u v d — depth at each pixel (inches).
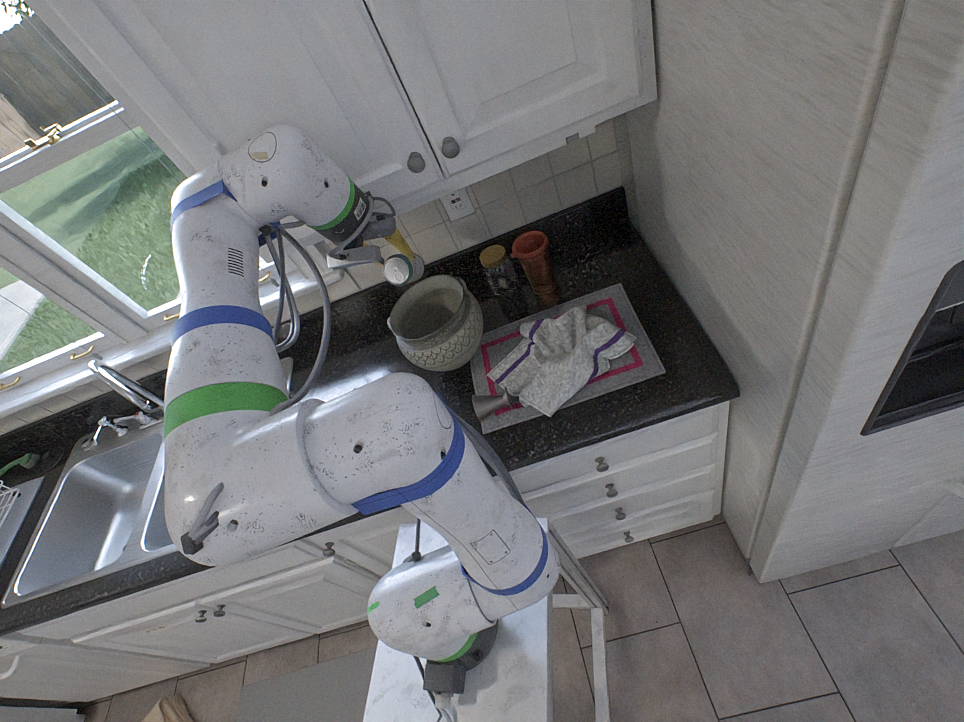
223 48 26.04
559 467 43.15
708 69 25.32
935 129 13.95
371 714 34.39
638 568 65.05
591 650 61.24
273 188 25.07
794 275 24.21
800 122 19.57
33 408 60.39
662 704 55.77
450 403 46.21
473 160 33.04
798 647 54.79
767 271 26.86
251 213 25.76
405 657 35.91
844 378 23.64
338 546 47.77
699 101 27.61
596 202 51.16
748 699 53.58
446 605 27.77
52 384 57.75
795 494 35.14
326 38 26.68
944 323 29.01
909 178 15.35
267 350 21.83
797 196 21.58
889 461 33.20
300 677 70.99
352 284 54.48
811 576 58.28
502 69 29.14
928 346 30.65
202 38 25.57
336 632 73.59
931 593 53.78
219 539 17.17
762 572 52.68
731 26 21.91
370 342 55.54
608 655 60.33
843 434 28.56
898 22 14.35
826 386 25.01
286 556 47.46
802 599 57.25
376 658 36.56
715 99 25.72
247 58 26.56
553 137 33.60
